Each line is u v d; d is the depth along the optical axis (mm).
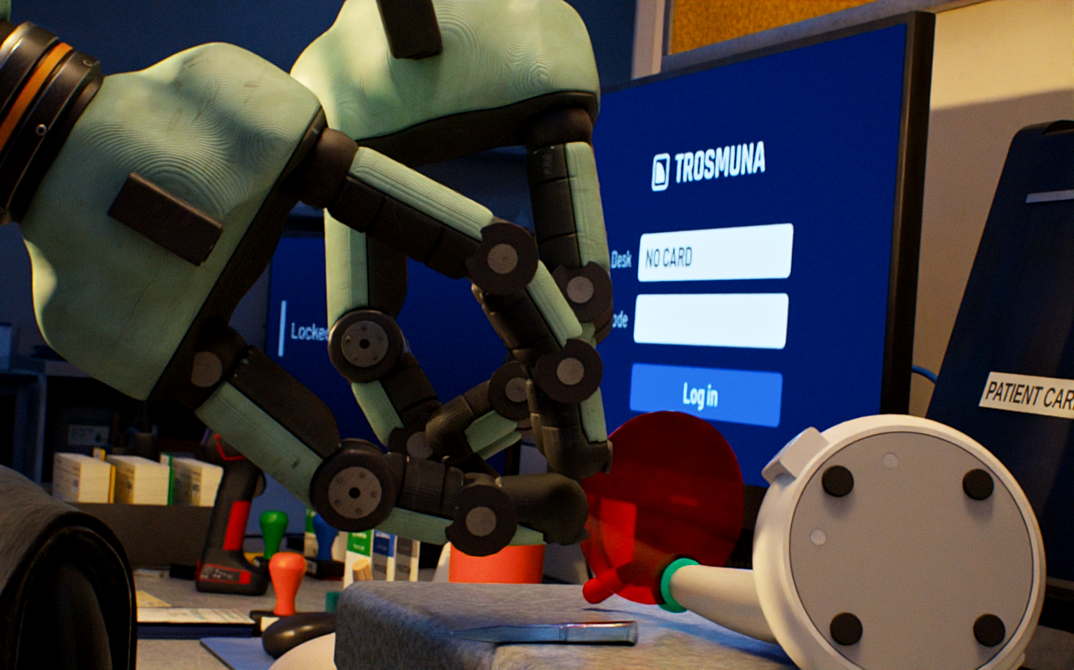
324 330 2527
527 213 7618
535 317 640
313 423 649
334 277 741
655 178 1610
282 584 1728
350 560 1818
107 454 2346
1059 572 715
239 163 619
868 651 613
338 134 631
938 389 837
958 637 619
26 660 919
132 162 613
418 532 659
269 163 619
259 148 618
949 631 619
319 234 2543
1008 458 769
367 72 733
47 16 6941
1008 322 801
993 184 1565
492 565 1680
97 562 942
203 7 7139
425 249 635
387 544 1802
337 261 740
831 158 1355
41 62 620
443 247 634
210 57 631
